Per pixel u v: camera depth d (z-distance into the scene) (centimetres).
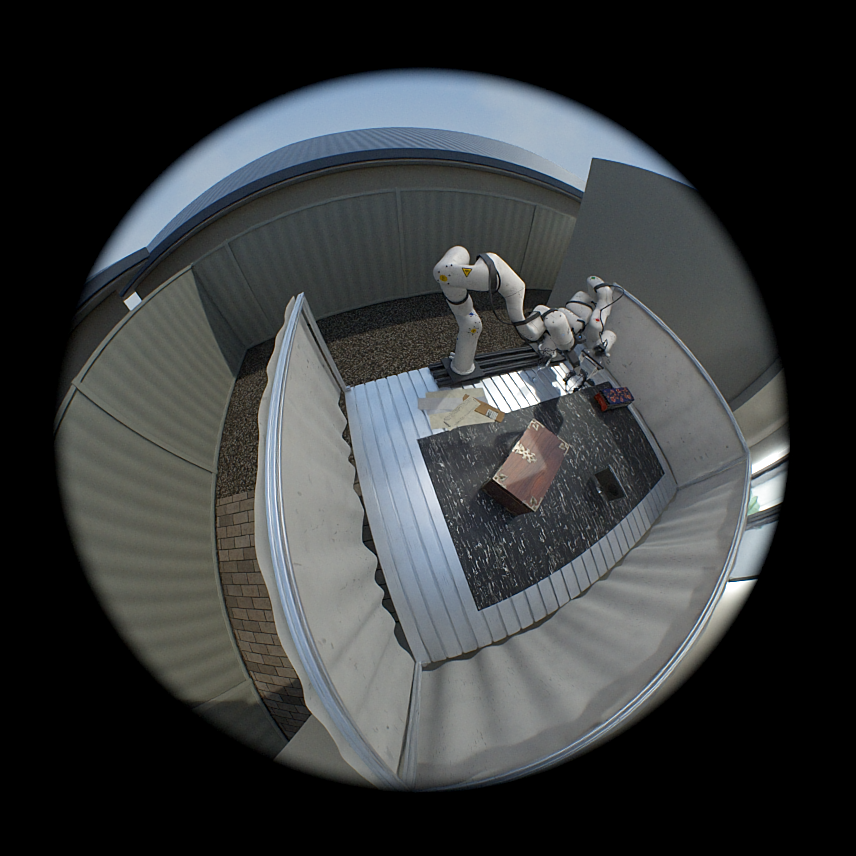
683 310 64.7
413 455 84.0
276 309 241.1
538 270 302.0
